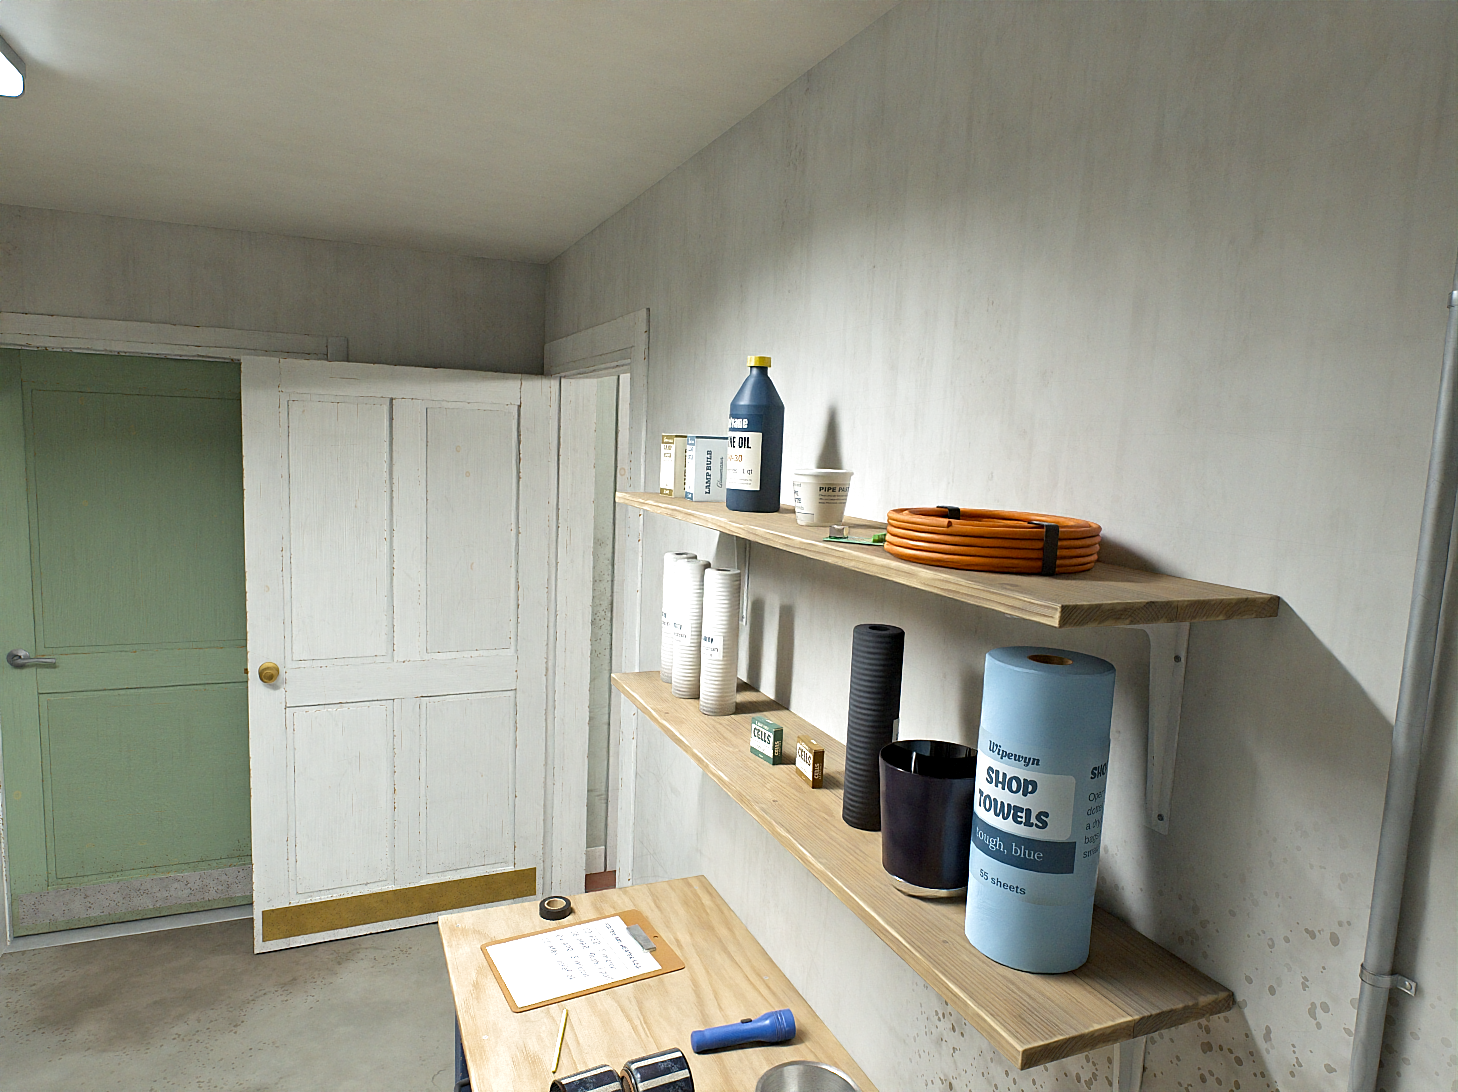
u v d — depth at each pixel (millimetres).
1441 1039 672
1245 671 814
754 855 1782
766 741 1360
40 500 3069
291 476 3020
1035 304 1053
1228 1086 834
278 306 3149
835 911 1493
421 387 3147
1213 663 844
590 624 3549
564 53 1522
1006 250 1098
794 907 1628
